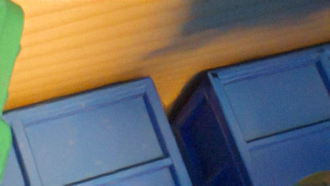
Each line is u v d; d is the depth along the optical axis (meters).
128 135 0.627
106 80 0.638
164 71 0.665
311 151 0.684
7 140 0.115
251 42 0.675
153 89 0.634
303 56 0.707
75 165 0.609
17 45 0.123
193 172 0.741
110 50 0.590
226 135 0.669
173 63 0.656
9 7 0.127
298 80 0.708
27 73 0.576
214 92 0.672
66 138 0.615
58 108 0.612
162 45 0.615
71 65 0.589
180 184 0.611
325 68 0.709
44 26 0.521
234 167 0.668
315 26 0.694
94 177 0.609
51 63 0.575
